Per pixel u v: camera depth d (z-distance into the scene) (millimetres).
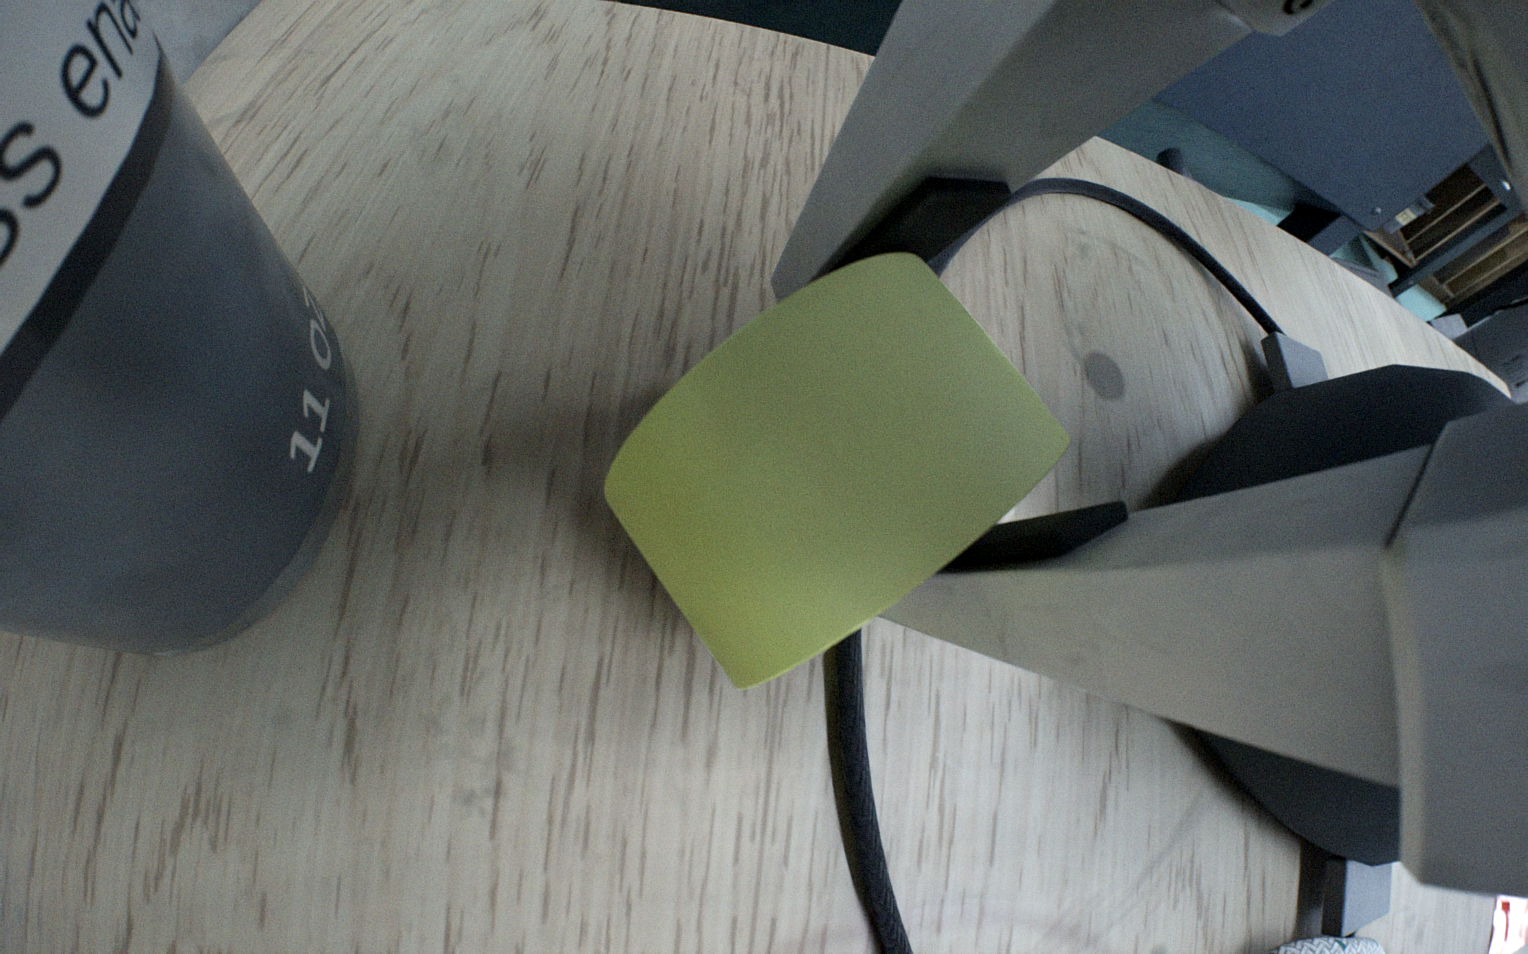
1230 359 135
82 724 58
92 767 56
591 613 84
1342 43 197
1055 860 83
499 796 72
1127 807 88
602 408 96
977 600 55
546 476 90
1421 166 238
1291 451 88
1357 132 238
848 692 84
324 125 106
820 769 82
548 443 92
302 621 74
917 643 92
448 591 81
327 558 78
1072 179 140
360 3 123
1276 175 293
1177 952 79
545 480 90
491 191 107
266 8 118
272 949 56
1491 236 1826
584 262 105
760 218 117
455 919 64
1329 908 80
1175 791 91
